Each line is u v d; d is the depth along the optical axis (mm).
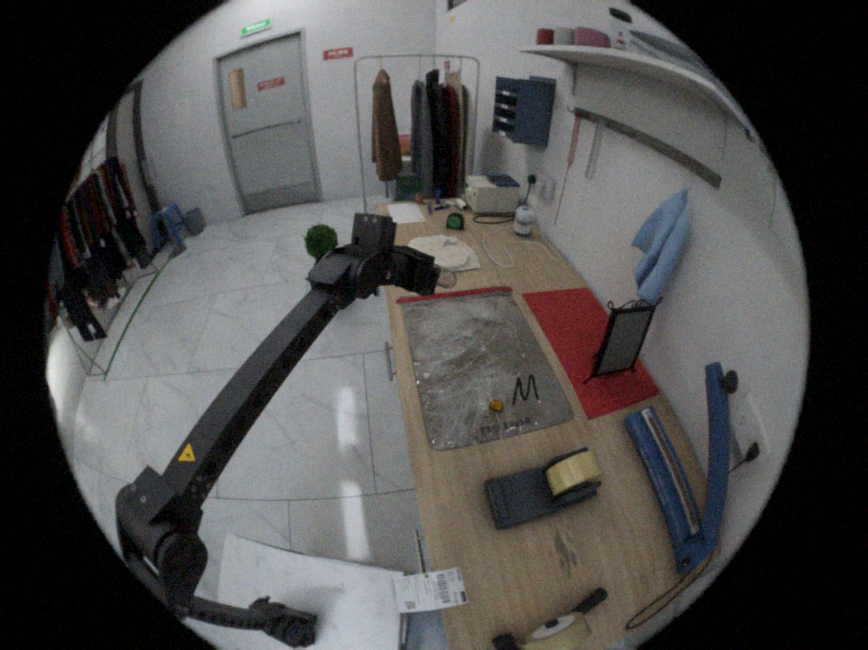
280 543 994
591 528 465
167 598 83
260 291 2137
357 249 444
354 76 1236
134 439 1195
